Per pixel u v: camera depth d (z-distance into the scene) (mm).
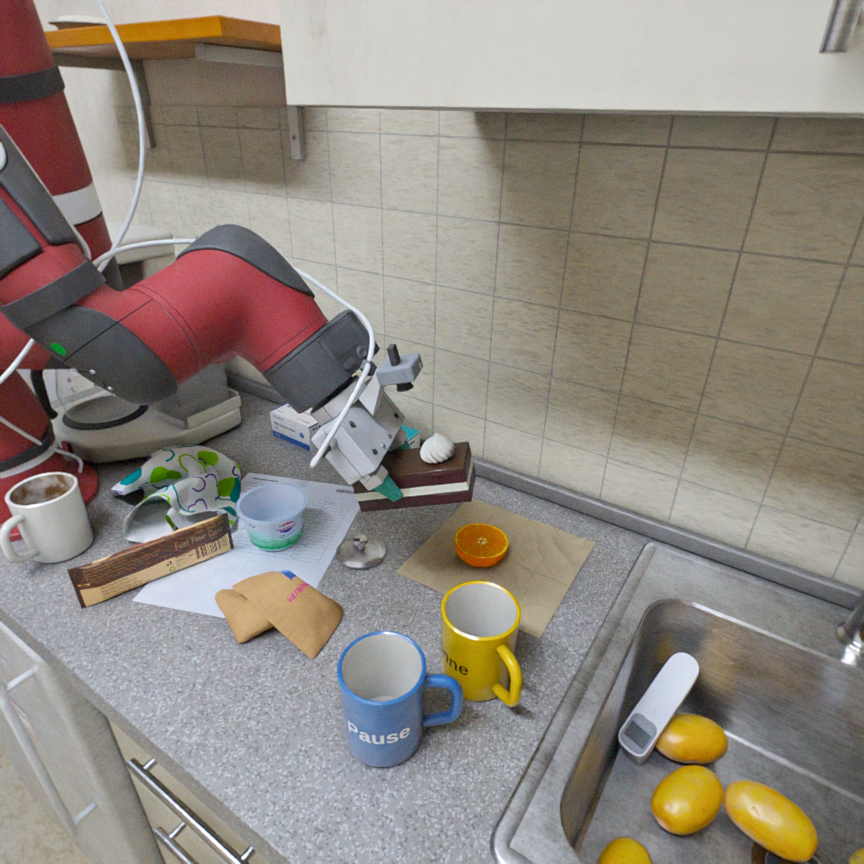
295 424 1021
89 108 1178
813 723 687
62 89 554
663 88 347
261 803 505
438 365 937
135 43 761
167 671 622
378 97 452
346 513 871
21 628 676
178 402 994
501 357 865
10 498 738
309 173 926
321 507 883
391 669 574
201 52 740
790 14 303
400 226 872
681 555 797
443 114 765
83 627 672
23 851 1270
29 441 807
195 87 997
